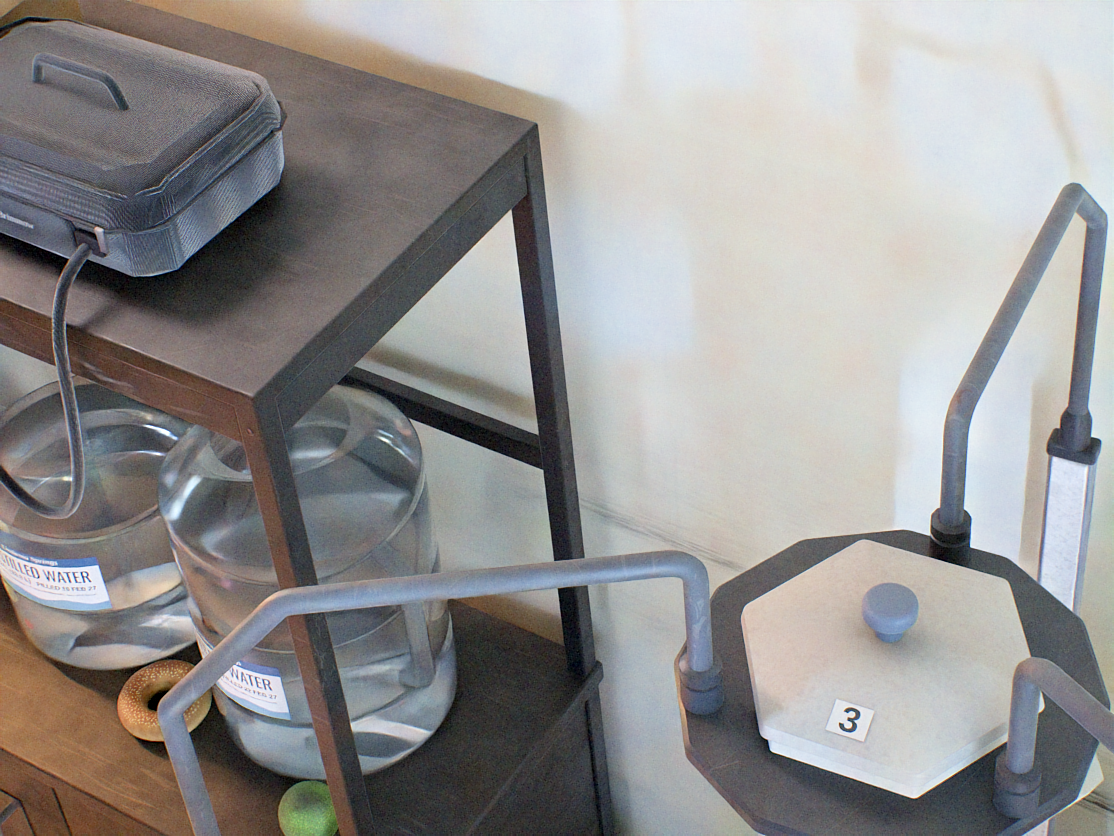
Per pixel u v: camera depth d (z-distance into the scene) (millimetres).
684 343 2039
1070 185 1489
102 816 2363
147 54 1854
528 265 1988
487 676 2379
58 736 2370
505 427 2187
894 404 1932
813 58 1738
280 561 1792
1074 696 1160
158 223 1729
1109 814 2118
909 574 1361
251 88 1814
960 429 1340
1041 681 1175
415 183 1848
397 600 1266
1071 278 1730
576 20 1858
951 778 1290
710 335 2011
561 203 2013
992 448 1897
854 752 1276
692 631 1300
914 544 1434
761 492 2111
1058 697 1167
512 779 2274
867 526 2054
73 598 2337
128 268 1759
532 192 1928
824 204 1829
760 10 1738
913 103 1710
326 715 1916
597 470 2237
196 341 1717
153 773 2320
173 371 1701
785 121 1796
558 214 2025
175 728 1334
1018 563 1969
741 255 1923
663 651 2373
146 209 1717
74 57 1862
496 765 2287
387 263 1769
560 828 2451
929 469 1958
